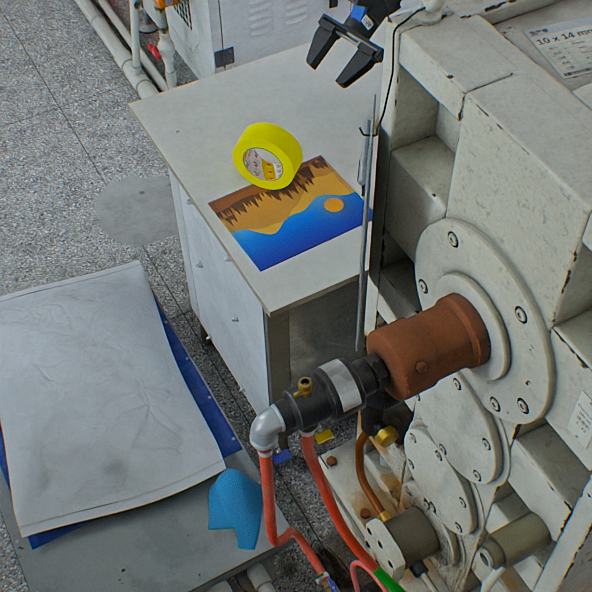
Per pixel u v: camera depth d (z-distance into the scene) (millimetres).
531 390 1151
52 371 2054
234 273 1780
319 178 1758
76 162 2853
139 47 2970
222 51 2692
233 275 1794
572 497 1221
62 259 2596
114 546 1942
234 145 1823
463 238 1155
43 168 2837
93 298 2212
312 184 1748
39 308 2183
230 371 2345
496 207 1078
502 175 1040
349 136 1836
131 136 2928
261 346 1816
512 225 1063
